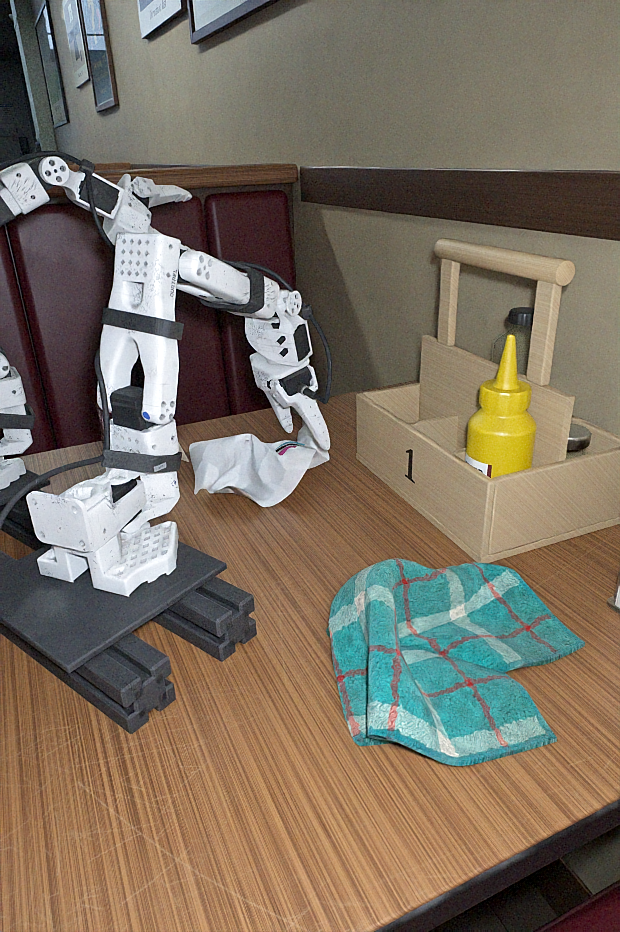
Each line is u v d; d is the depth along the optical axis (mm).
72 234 1164
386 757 409
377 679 407
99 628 459
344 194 1141
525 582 566
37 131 5098
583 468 592
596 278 701
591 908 588
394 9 916
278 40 1261
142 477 549
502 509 572
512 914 1026
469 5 784
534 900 1043
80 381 1239
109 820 377
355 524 663
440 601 497
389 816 373
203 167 1230
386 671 408
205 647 495
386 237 1061
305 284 1389
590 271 706
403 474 694
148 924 325
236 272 547
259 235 1302
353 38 1025
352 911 327
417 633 498
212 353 1329
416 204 955
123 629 457
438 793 385
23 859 358
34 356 1211
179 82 1887
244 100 1477
